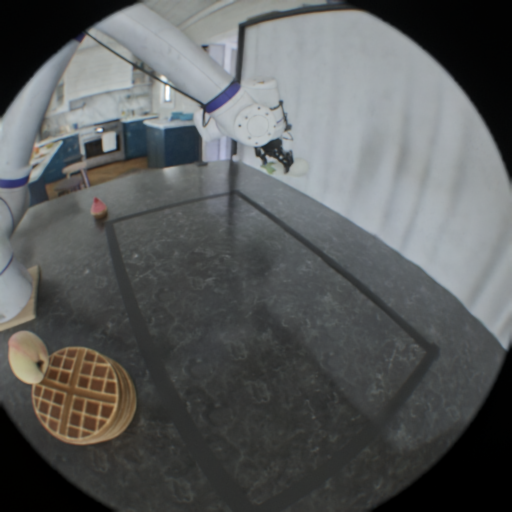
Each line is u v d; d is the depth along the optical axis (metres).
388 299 0.583
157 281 0.595
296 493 0.241
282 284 0.614
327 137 0.882
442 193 0.561
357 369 0.427
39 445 0.224
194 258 0.674
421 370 0.406
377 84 0.586
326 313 0.544
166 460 0.278
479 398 0.304
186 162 3.209
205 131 0.587
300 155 1.039
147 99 4.449
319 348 0.469
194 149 3.158
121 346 0.440
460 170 0.474
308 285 0.615
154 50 0.312
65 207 0.915
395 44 0.434
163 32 0.288
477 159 0.404
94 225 0.792
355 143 0.783
